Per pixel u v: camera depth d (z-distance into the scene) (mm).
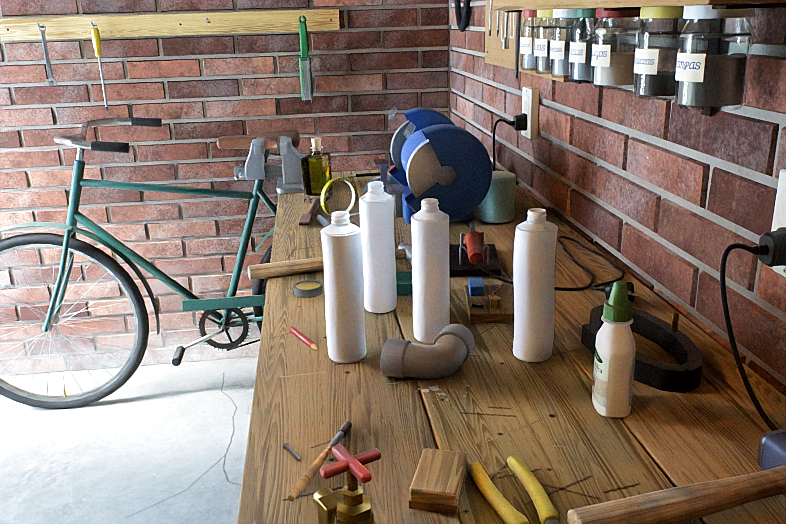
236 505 2082
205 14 2535
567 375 909
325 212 1627
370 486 707
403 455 755
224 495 2128
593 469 723
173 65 2593
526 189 1850
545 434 784
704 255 1013
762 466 708
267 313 1126
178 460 2303
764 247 792
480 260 1205
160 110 2637
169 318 2890
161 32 2537
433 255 962
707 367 919
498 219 1555
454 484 672
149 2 2519
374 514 667
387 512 669
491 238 1463
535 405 842
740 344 953
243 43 2597
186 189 2434
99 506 2096
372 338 1029
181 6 2535
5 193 2663
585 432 786
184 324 2906
